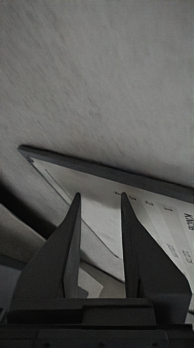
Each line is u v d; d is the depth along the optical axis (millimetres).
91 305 112
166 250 282
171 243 255
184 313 122
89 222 361
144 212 227
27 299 115
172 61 104
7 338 108
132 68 117
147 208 216
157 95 122
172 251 274
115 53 115
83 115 168
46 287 119
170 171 168
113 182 210
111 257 539
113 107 146
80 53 126
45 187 361
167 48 100
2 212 421
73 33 118
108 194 237
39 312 112
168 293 116
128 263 154
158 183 180
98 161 210
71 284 148
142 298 114
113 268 652
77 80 143
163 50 102
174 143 143
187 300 117
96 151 198
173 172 167
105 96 142
